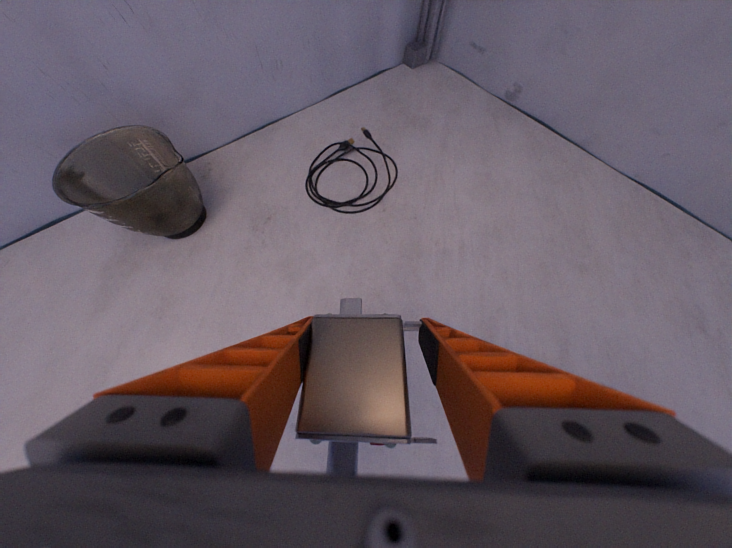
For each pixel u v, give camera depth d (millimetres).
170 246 382
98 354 315
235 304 341
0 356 315
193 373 69
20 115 301
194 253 376
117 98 344
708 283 348
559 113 465
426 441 88
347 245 379
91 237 390
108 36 298
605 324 325
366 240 383
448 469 262
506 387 65
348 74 530
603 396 59
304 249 377
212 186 432
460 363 72
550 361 306
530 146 467
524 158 454
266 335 96
